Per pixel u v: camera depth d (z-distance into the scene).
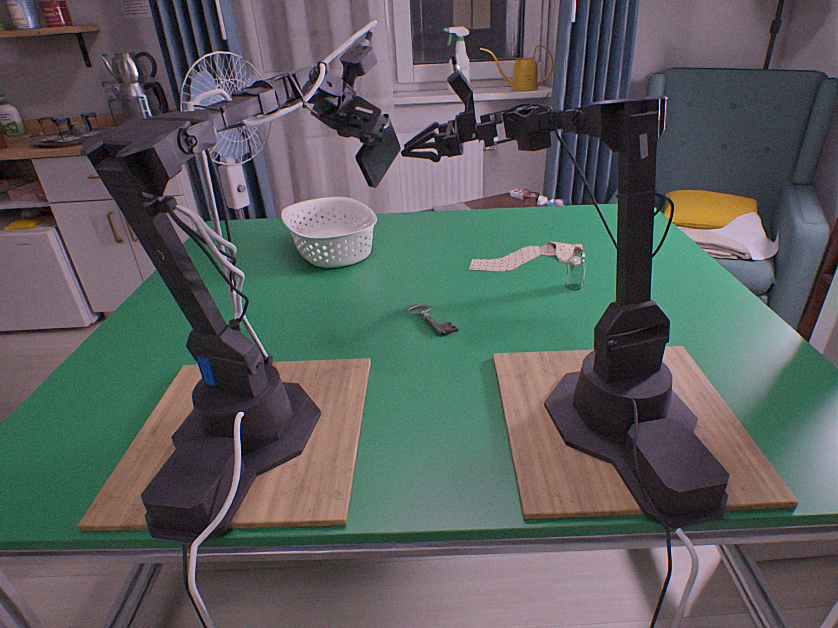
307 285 1.217
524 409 0.798
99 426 0.819
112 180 0.525
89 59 2.342
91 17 2.263
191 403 0.843
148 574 1.140
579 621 1.225
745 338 0.955
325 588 1.325
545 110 0.849
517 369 0.886
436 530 0.632
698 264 1.227
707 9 2.325
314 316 1.091
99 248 2.317
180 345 1.015
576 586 1.301
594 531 0.632
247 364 0.686
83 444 0.785
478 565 1.363
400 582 1.331
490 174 2.674
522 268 1.247
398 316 1.077
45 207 2.406
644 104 0.631
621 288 0.682
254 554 0.667
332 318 1.081
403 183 2.585
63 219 2.244
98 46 2.321
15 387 2.121
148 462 0.733
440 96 2.386
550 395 0.810
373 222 1.286
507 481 0.692
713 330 0.982
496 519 0.642
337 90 0.824
